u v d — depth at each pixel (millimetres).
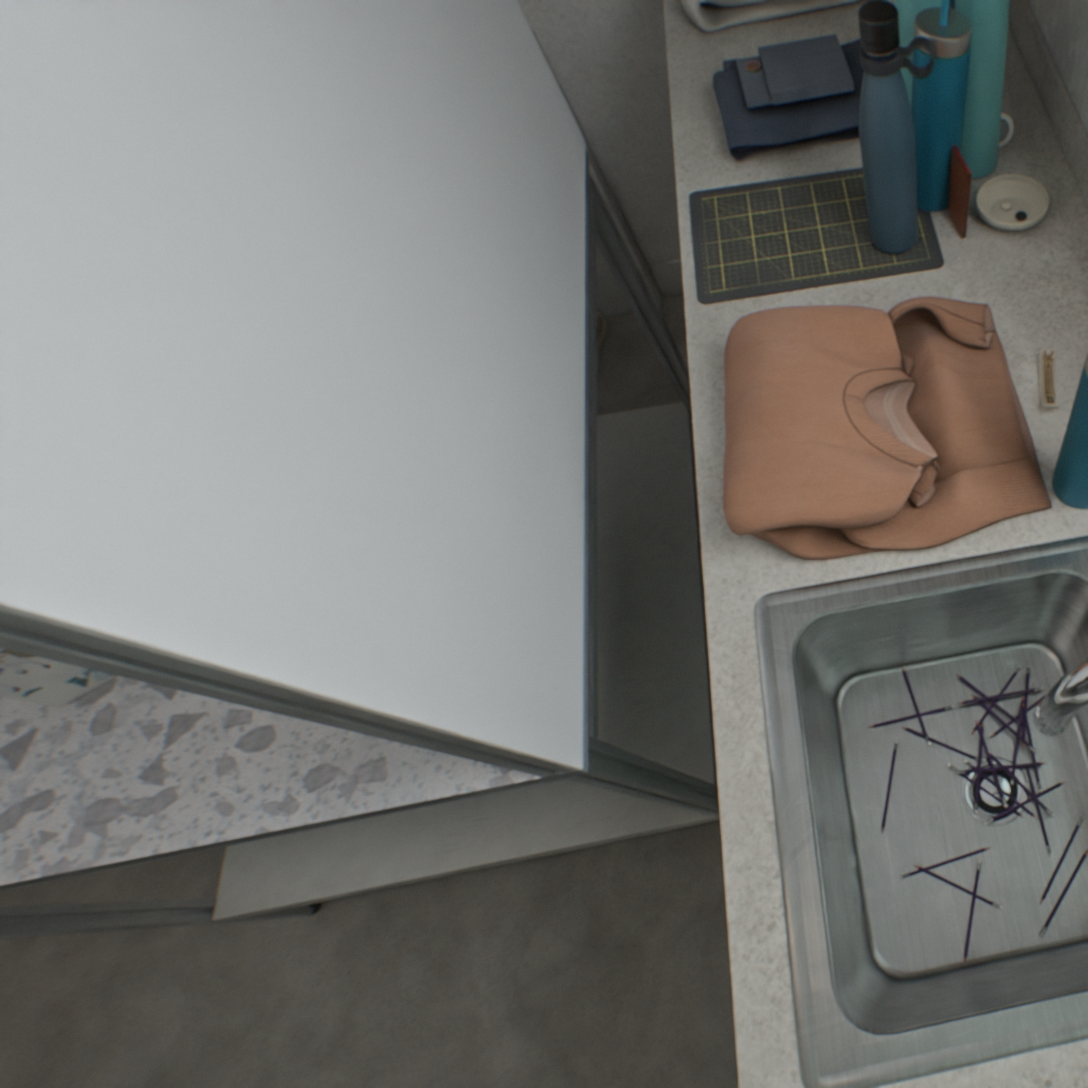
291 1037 1362
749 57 1084
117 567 312
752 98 961
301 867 1266
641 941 1421
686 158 989
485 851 1272
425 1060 1343
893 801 824
